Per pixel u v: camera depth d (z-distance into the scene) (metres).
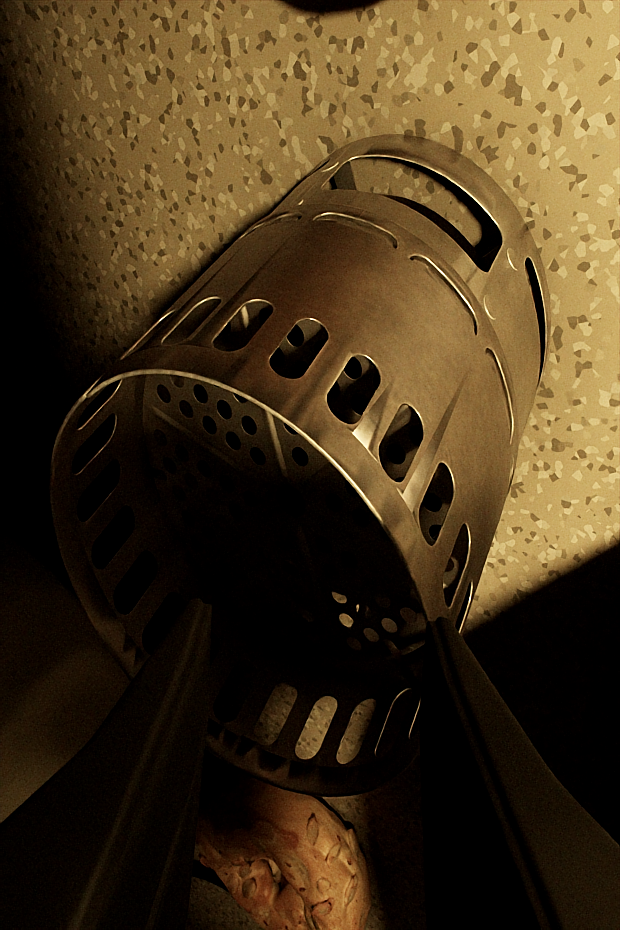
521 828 0.064
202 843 0.387
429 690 0.093
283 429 0.171
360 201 0.182
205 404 0.179
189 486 0.196
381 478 0.132
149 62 0.234
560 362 0.219
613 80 0.183
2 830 0.060
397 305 0.157
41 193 0.278
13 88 0.262
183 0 0.221
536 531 0.249
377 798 0.355
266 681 0.202
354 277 0.157
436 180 0.211
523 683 0.282
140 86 0.240
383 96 0.207
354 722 0.337
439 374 0.154
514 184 0.203
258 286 0.154
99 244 0.277
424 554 0.136
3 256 0.302
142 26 0.230
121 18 0.232
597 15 0.178
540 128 0.194
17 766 0.298
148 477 0.203
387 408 0.141
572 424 0.226
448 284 0.171
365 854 0.380
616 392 0.216
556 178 0.197
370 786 0.165
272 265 0.159
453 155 0.203
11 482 0.331
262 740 0.376
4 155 0.278
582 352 0.215
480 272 0.181
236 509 0.225
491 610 0.273
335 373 0.139
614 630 0.253
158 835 0.071
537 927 0.056
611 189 0.193
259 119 0.227
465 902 0.074
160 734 0.072
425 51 0.198
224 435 0.180
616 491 0.230
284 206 0.194
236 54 0.221
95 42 0.240
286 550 0.189
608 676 0.263
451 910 0.079
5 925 0.053
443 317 0.163
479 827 0.070
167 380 0.182
